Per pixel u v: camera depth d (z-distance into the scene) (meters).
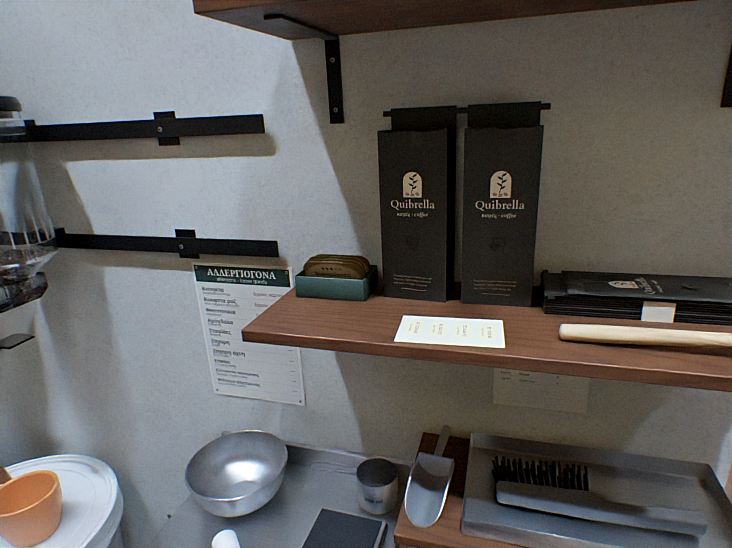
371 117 0.718
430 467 0.766
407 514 0.688
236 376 0.963
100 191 0.912
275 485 0.851
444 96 0.679
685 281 0.630
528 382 0.786
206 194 0.846
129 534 1.258
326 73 0.716
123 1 0.771
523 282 0.644
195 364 0.989
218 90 0.775
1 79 0.892
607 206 0.665
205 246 0.861
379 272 0.799
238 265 0.873
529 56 0.632
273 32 0.637
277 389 0.943
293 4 0.482
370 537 0.775
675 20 0.576
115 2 0.776
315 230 0.808
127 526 1.249
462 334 0.580
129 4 0.770
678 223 0.647
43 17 0.823
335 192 0.775
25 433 1.243
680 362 0.499
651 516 0.638
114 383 1.080
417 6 0.520
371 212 0.768
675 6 0.571
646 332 0.521
